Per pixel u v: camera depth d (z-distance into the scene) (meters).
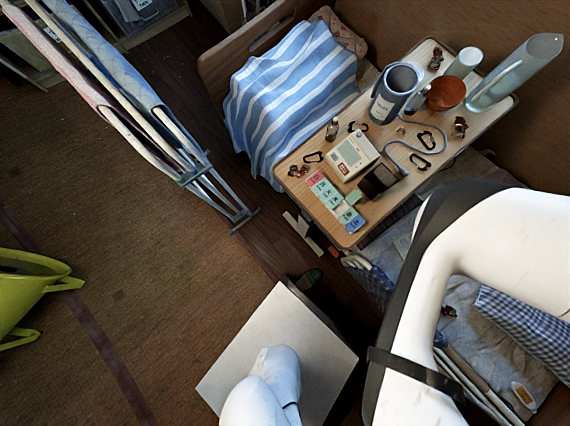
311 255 1.441
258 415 0.442
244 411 0.445
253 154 1.203
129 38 1.713
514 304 0.933
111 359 1.301
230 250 1.440
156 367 1.292
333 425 1.022
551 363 0.920
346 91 1.252
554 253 0.180
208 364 1.295
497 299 0.947
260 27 1.133
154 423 1.240
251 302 1.368
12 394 1.274
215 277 1.399
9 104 1.640
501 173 1.119
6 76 1.651
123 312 1.352
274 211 1.509
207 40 1.819
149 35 1.789
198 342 1.318
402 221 1.106
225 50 1.088
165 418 1.245
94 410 1.255
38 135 1.598
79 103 1.661
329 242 1.464
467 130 0.807
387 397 0.168
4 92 1.658
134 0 1.597
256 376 0.506
